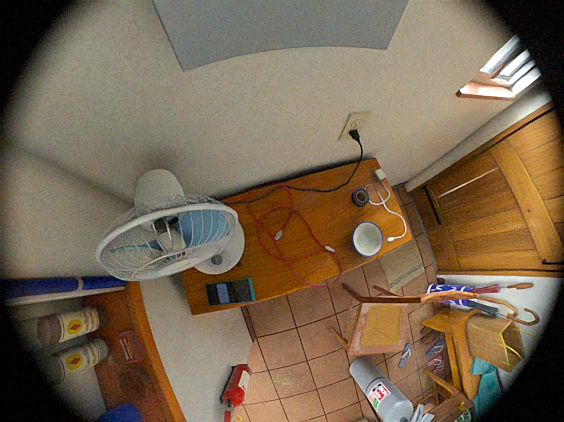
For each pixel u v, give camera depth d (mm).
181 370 353
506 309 615
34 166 152
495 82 359
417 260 1353
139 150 280
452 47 200
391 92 327
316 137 450
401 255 1377
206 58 122
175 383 304
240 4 86
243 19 98
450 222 1103
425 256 1372
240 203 583
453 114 468
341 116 387
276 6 93
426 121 487
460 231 1010
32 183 148
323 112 360
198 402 330
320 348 1167
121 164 286
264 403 998
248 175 539
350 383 1045
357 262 526
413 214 1497
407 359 1078
